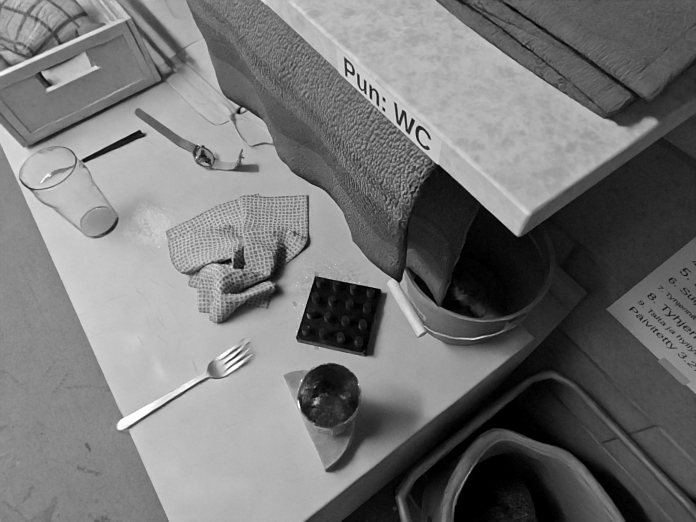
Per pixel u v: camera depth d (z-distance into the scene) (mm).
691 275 500
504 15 212
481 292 677
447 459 1419
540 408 1006
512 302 685
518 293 669
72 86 880
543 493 1096
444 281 490
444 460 1322
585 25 193
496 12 214
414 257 533
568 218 614
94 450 1477
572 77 196
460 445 1339
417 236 495
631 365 669
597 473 946
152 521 1372
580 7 198
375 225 346
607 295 631
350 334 679
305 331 667
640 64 181
